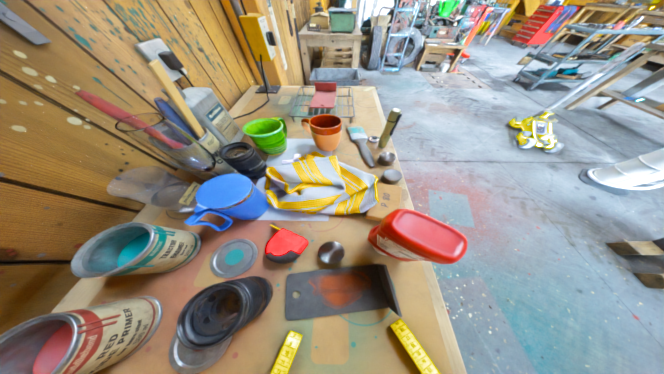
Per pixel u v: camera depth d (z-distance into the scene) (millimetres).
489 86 2798
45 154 244
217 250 291
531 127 1770
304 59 1769
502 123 2047
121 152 330
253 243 300
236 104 649
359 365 206
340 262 282
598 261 1027
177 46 437
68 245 267
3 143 213
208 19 539
